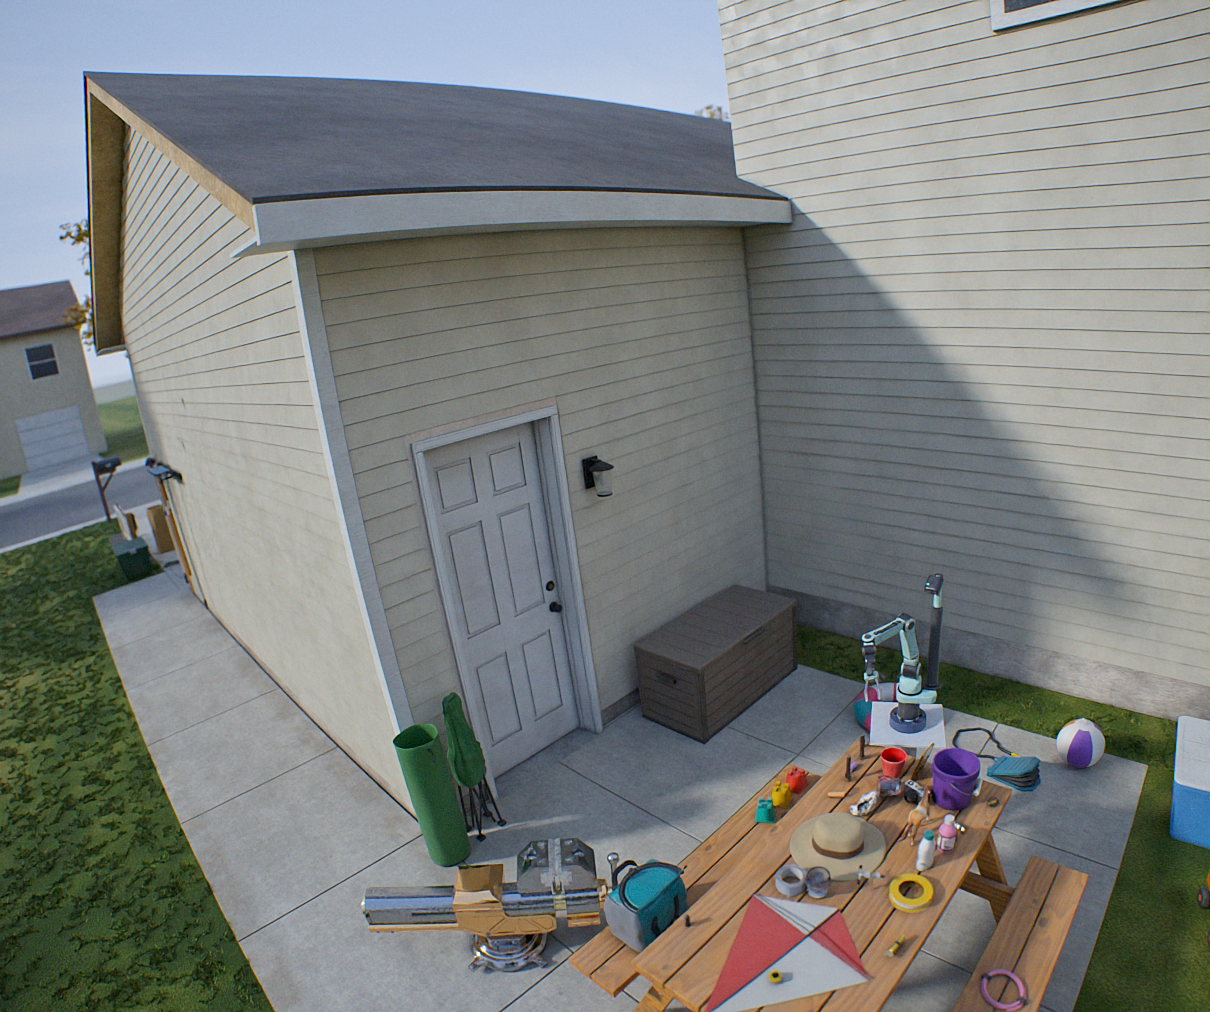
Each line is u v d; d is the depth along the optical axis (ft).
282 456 11.930
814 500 17.272
